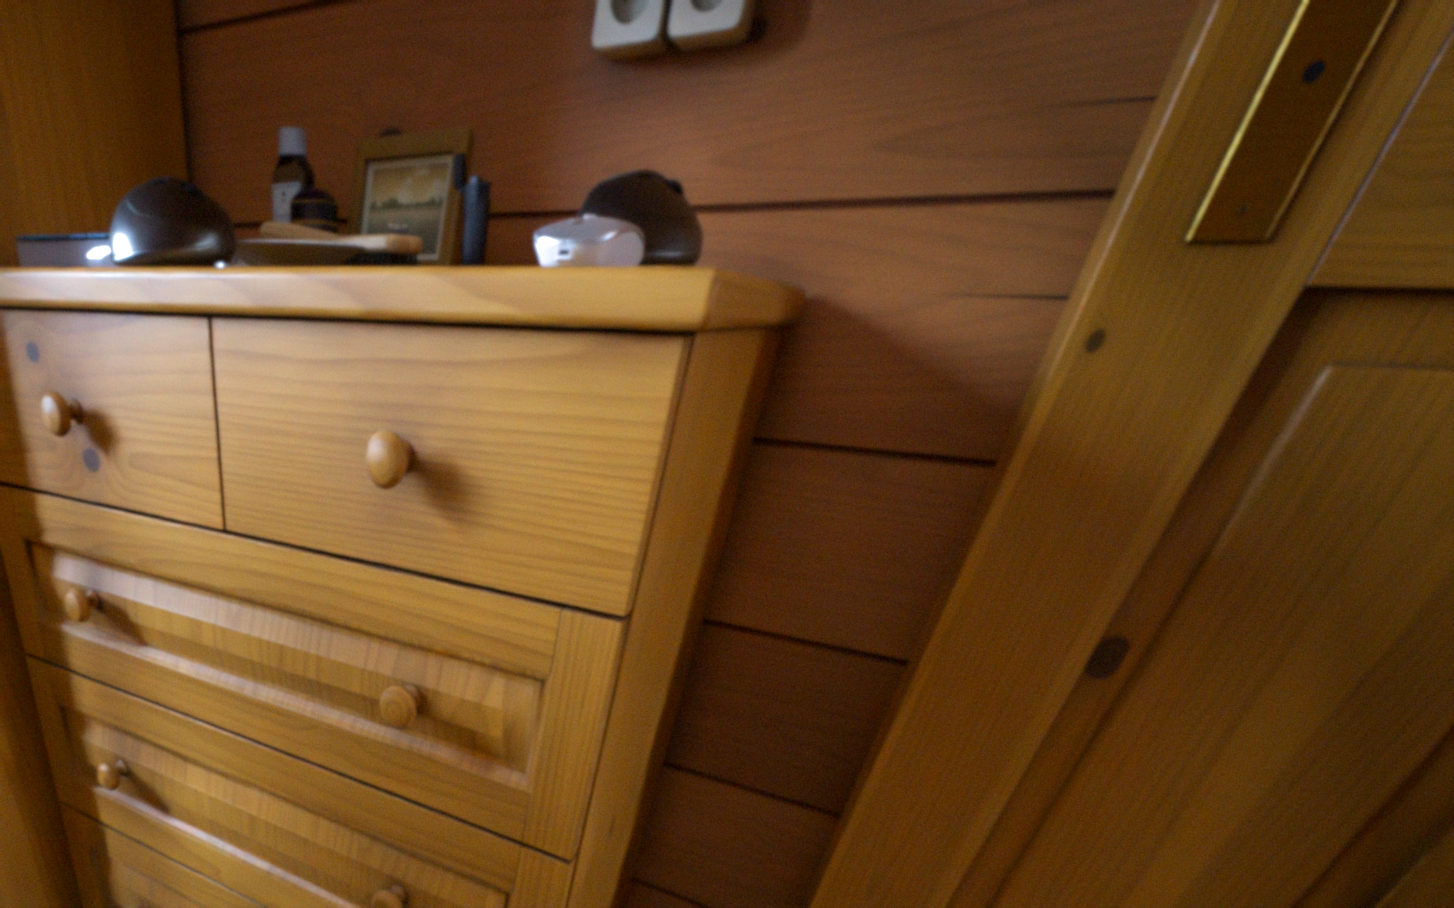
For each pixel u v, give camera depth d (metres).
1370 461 0.476
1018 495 0.558
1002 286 0.622
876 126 0.623
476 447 0.502
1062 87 0.561
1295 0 0.412
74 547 0.790
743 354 0.566
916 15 0.586
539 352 0.455
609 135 0.725
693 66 0.670
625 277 0.403
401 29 0.784
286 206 0.845
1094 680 0.597
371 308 0.488
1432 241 0.426
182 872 0.948
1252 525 0.513
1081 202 0.580
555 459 0.477
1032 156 0.584
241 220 0.975
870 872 0.736
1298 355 0.475
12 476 0.797
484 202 0.708
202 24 0.896
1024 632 0.594
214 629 0.724
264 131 0.909
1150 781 0.604
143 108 0.897
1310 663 0.530
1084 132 0.565
